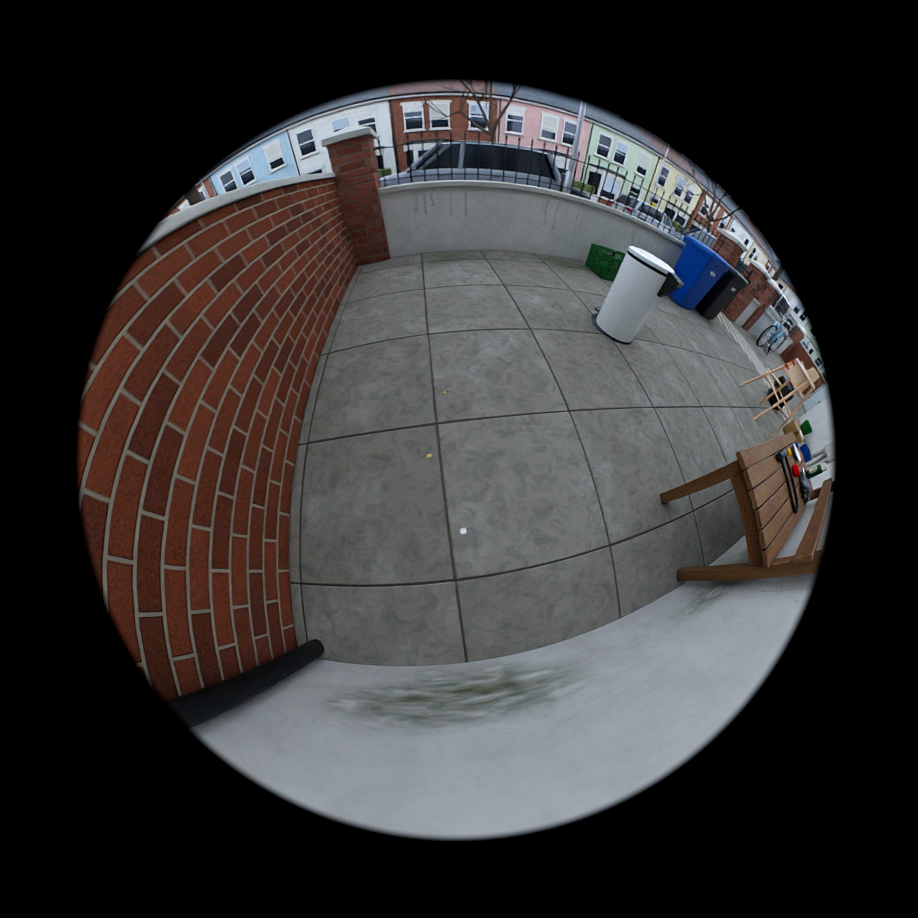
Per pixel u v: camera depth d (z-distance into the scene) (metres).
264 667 0.326
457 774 0.149
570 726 0.216
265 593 0.535
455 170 1.860
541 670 0.456
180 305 0.244
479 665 0.557
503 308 1.268
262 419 0.669
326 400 0.997
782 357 2.122
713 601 0.372
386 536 0.762
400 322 1.216
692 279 1.238
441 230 1.528
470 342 1.126
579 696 0.297
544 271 1.564
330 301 1.208
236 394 0.531
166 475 0.271
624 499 0.792
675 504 0.769
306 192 0.604
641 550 0.708
